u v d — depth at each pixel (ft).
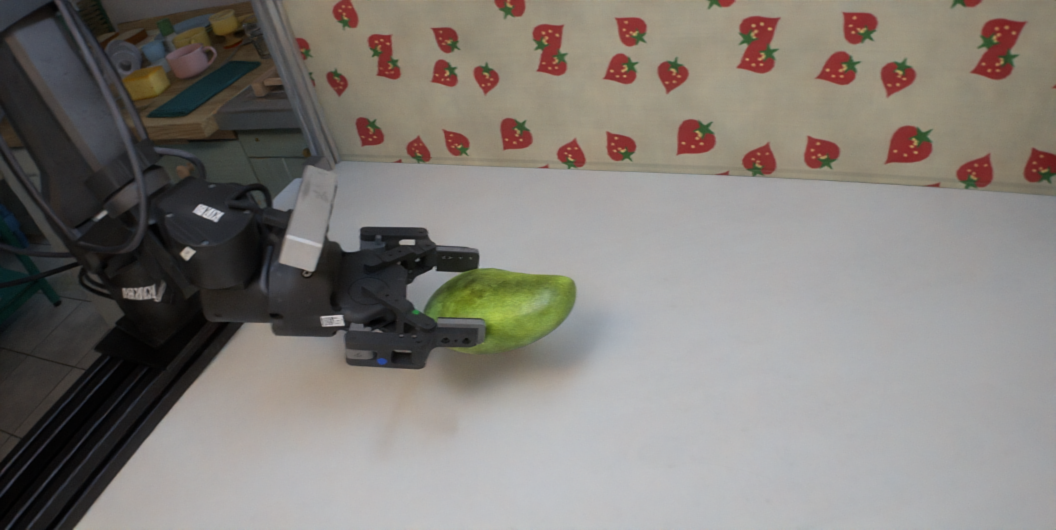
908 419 1.559
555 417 1.774
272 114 3.722
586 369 1.888
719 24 2.174
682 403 1.734
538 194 2.675
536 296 1.582
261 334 2.286
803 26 2.076
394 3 2.567
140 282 2.010
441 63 2.673
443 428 1.814
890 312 1.840
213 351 2.219
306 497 1.711
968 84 1.985
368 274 1.641
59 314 7.752
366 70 2.833
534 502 1.584
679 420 1.694
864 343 1.773
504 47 2.523
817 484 1.479
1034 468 1.379
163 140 4.211
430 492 1.659
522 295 1.594
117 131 1.507
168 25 4.944
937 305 1.824
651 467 1.601
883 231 2.117
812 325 1.861
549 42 2.443
